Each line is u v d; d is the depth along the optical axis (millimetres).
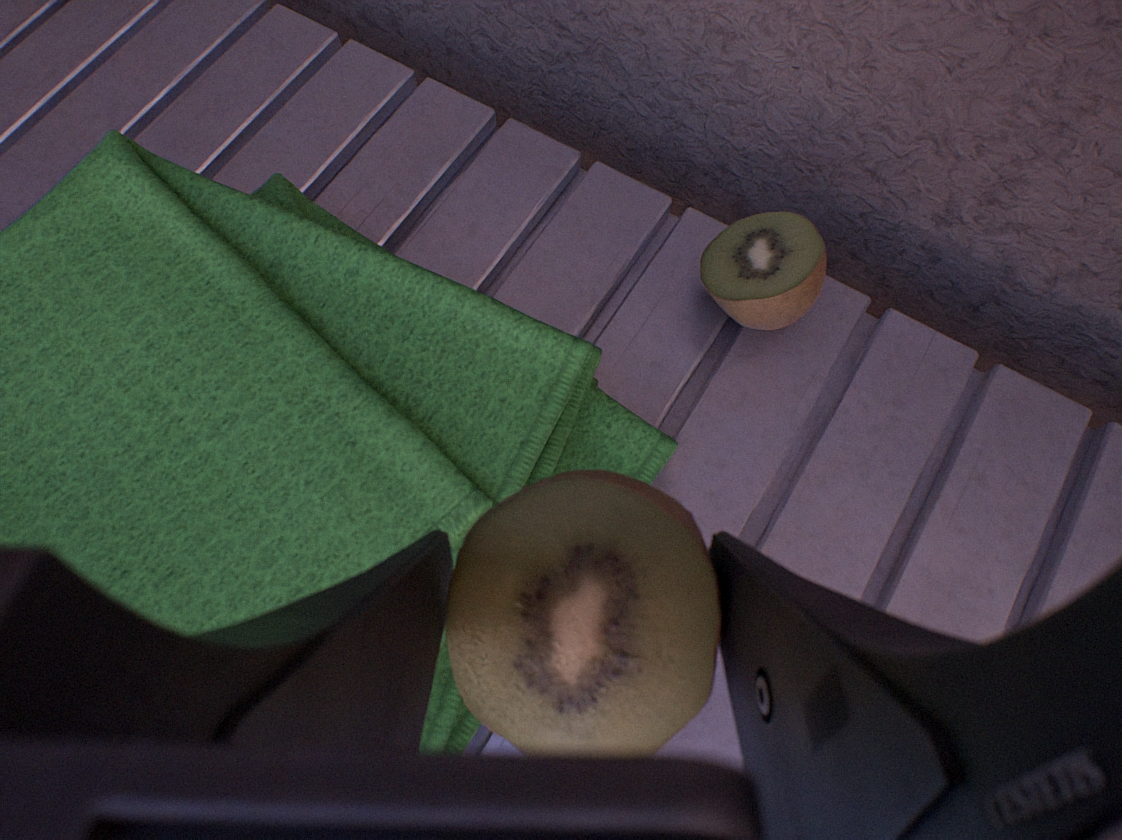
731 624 135
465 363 283
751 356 347
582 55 414
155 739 55
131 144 315
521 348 284
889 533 316
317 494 258
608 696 142
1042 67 286
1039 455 328
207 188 307
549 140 394
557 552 140
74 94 410
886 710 72
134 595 248
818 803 92
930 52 305
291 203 337
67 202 296
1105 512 318
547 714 146
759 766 120
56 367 277
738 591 129
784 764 106
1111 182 307
